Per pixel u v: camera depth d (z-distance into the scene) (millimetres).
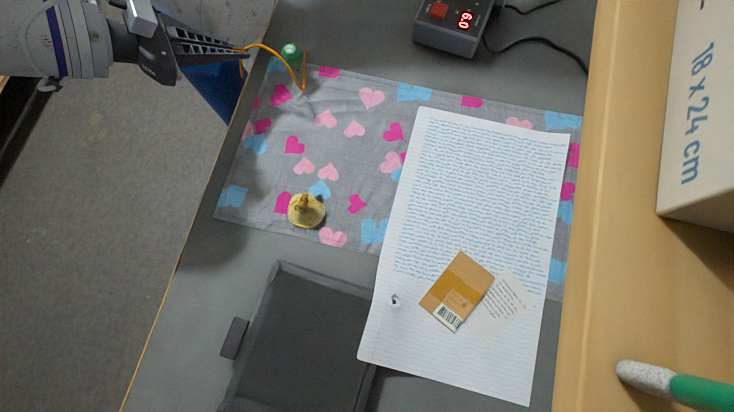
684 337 127
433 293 595
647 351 126
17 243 1574
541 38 711
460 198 637
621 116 149
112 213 1597
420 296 596
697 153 125
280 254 622
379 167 657
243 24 653
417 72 707
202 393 569
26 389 1423
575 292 141
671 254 134
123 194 1619
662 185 138
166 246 1552
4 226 1595
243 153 671
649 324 128
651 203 140
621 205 140
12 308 1504
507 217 626
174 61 517
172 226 1574
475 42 660
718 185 113
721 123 119
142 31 464
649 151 145
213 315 599
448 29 662
